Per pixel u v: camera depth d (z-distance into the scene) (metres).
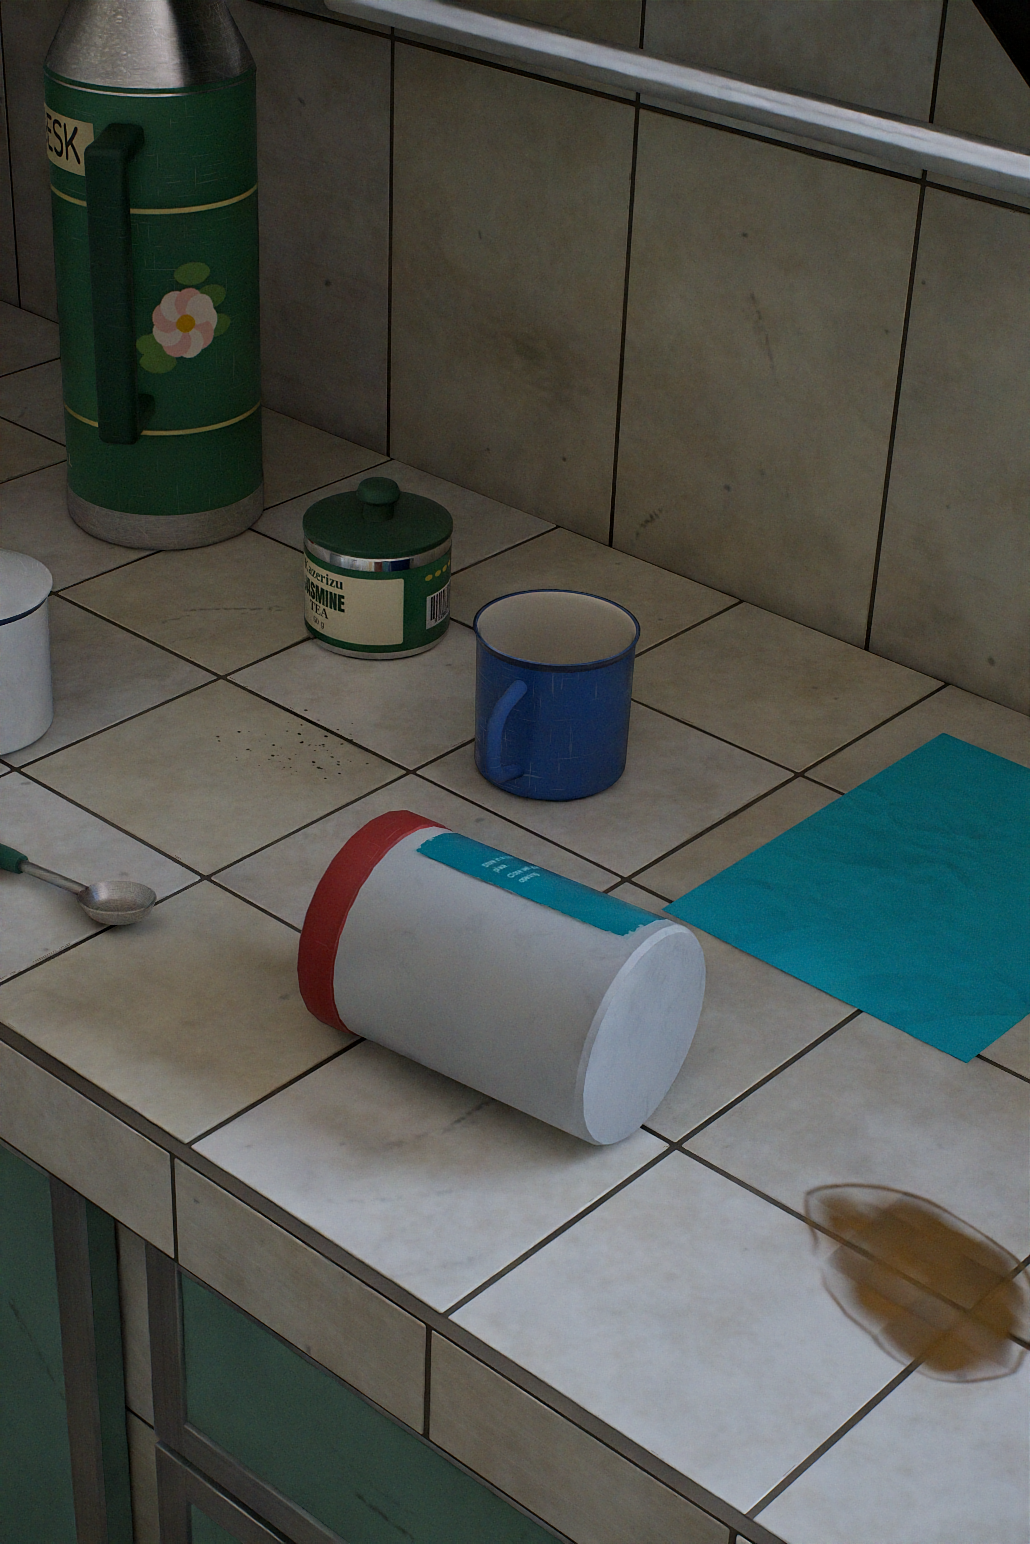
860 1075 1.119
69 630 1.462
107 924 1.200
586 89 1.477
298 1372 1.087
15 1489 1.328
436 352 1.642
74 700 1.390
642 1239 1.018
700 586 1.543
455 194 1.579
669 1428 0.928
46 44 1.797
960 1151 1.075
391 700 1.403
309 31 1.613
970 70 1.298
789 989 1.174
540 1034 1.018
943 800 1.329
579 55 1.381
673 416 1.523
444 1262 1.001
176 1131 1.066
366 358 1.690
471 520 1.614
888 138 1.265
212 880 1.238
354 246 1.658
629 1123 1.064
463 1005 1.037
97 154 1.378
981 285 1.341
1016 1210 1.042
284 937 1.196
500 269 1.576
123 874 1.238
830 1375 0.955
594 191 1.501
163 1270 1.128
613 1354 0.961
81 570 1.530
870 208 1.371
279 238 1.705
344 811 1.297
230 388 1.523
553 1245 1.013
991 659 1.427
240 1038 1.125
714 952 1.199
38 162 1.853
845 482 1.452
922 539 1.430
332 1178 1.044
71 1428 1.250
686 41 1.414
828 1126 1.086
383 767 1.338
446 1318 0.975
